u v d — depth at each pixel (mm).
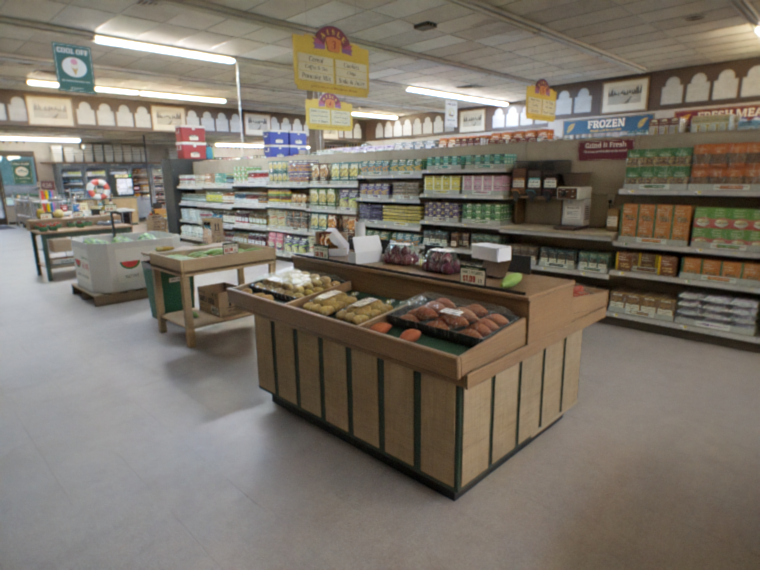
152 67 10236
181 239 11713
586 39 8566
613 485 2418
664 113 11447
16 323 5282
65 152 16989
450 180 6069
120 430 3016
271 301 2803
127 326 5115
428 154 6725
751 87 10264
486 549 2021
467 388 1969
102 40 7776
